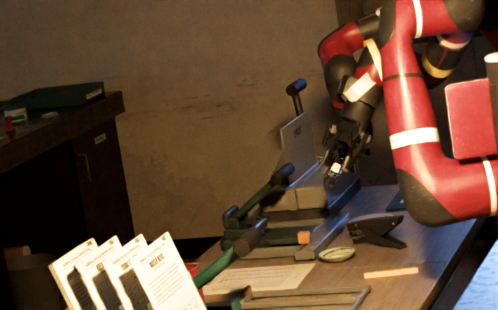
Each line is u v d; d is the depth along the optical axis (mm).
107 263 3030
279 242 3965
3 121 6656
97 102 6823
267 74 6854
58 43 7156
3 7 7205
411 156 3169
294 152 4379
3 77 7291
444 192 3144
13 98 6907
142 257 3045
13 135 6192
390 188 4571
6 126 6485
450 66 3487
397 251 3839
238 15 6834
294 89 4589
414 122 3175
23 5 7169
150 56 7019
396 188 4558
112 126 7047
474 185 3144
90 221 6737
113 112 6977
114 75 7100
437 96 6624
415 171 3162
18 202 6777
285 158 4297
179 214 7157
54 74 7200
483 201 3151
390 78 3202
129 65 7064
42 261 6525
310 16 6726
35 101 6844
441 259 3701
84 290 3124
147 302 3114
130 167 7183
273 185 4037
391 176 6775
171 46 6974
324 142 3670
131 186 7204
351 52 3810
